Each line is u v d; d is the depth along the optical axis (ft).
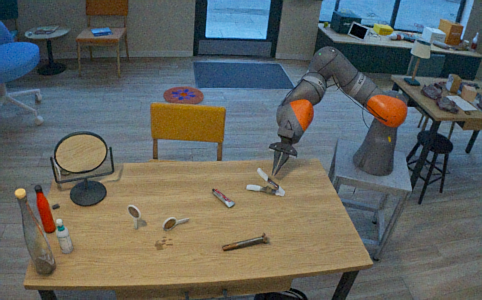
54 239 4.176
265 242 4.460
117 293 3.912
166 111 6.620
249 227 4.708
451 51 15.590
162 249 4.275
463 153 11.435
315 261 4.336
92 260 4.014
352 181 6.665
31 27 13.643
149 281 3.891
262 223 4.785
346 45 14.581
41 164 9.052
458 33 16.315
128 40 14.772
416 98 8.509
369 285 7.013
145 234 4.435
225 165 5.703
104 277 3.852
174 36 15.036
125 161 9.526
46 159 9.238
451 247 7.964
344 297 4.804
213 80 13.865
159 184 5.206
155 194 5.032
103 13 13.494
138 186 5.125
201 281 3.971
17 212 7.614
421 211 8.942
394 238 8.122
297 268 4.232
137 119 11.227
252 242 4.421
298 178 5.607
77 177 5.132
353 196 9.229
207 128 6.838
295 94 5.957
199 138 6.948
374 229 8.322
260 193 5.257
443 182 9.428
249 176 5.542
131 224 4.540
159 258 4.165
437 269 7.407
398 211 6.769
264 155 10.322
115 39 12.587
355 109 13.114
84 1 13.552
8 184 8.292
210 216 4.802
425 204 9.176
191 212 4.826
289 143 5.477
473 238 8.233
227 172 5.571
